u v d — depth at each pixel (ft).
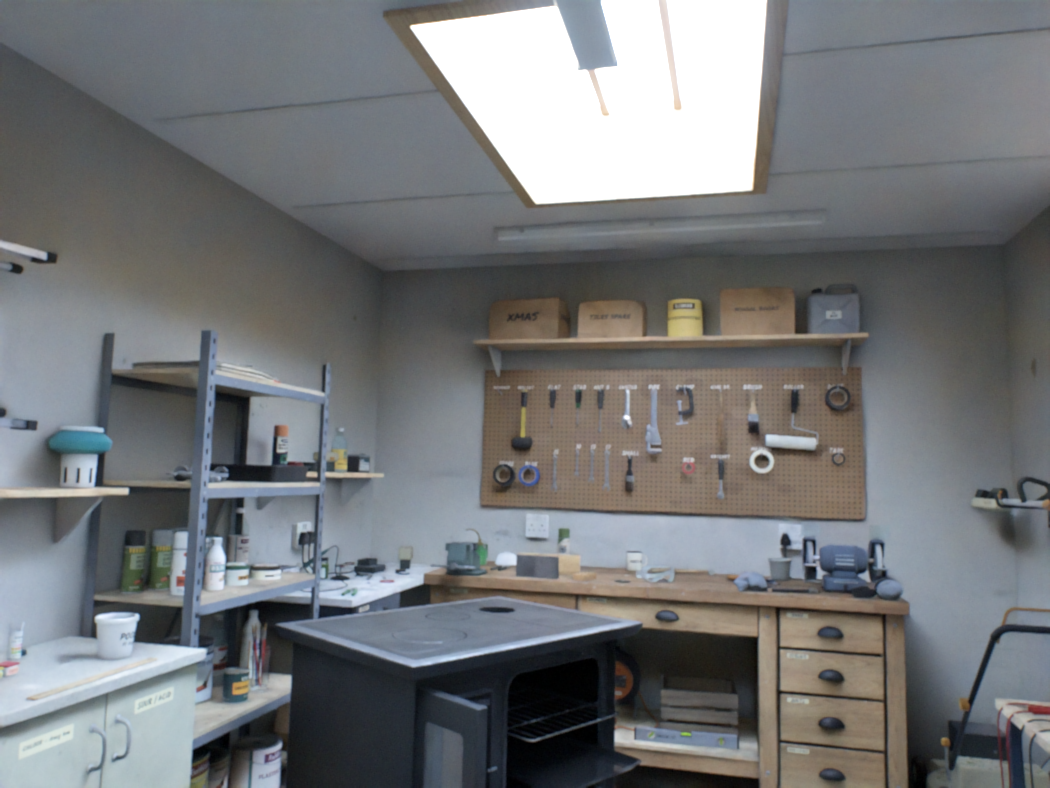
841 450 12.931
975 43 6.965
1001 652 12.130
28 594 7.655
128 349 8.934
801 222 11.378
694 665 13.242
